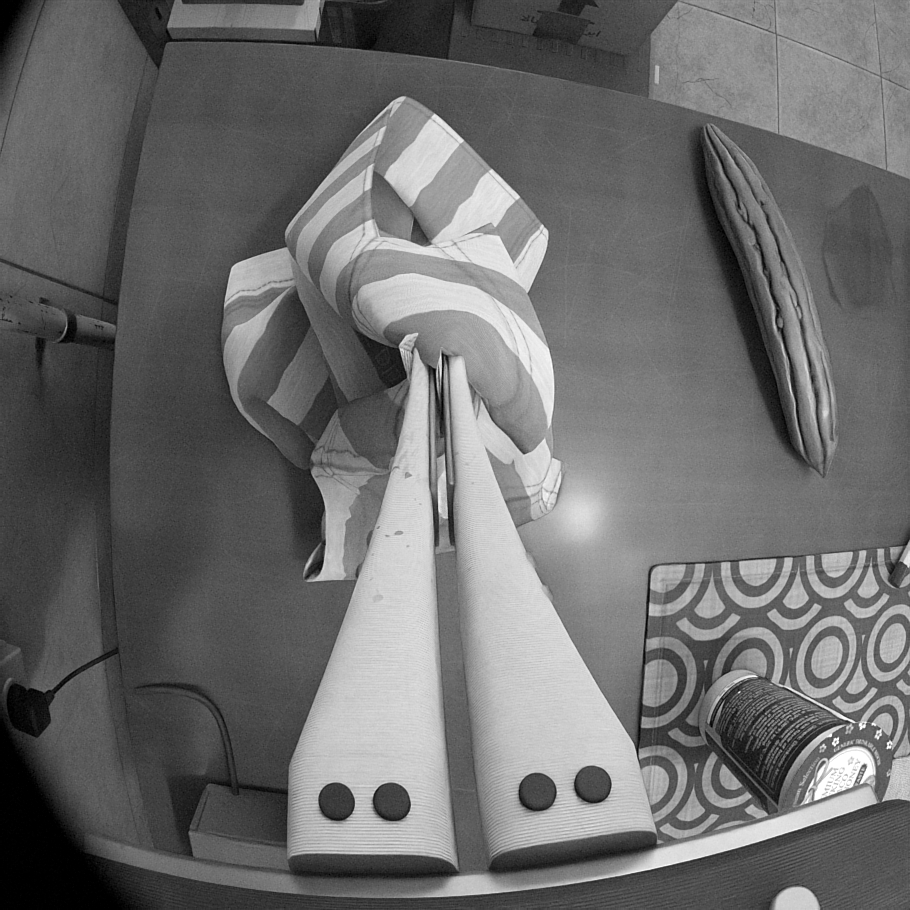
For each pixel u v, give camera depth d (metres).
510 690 0.079
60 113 0.432
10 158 0.354
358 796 0.064
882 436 0.413
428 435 0.122
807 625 0.389
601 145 0.355
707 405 0.372
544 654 0.084
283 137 0.302
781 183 0.391
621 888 0.055
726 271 0.377
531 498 0.326
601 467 0.352
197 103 0.286
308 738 0.069
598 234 0.354
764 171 0.387
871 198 0.414
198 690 0.281
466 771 0.325
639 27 0.601
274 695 0.295
